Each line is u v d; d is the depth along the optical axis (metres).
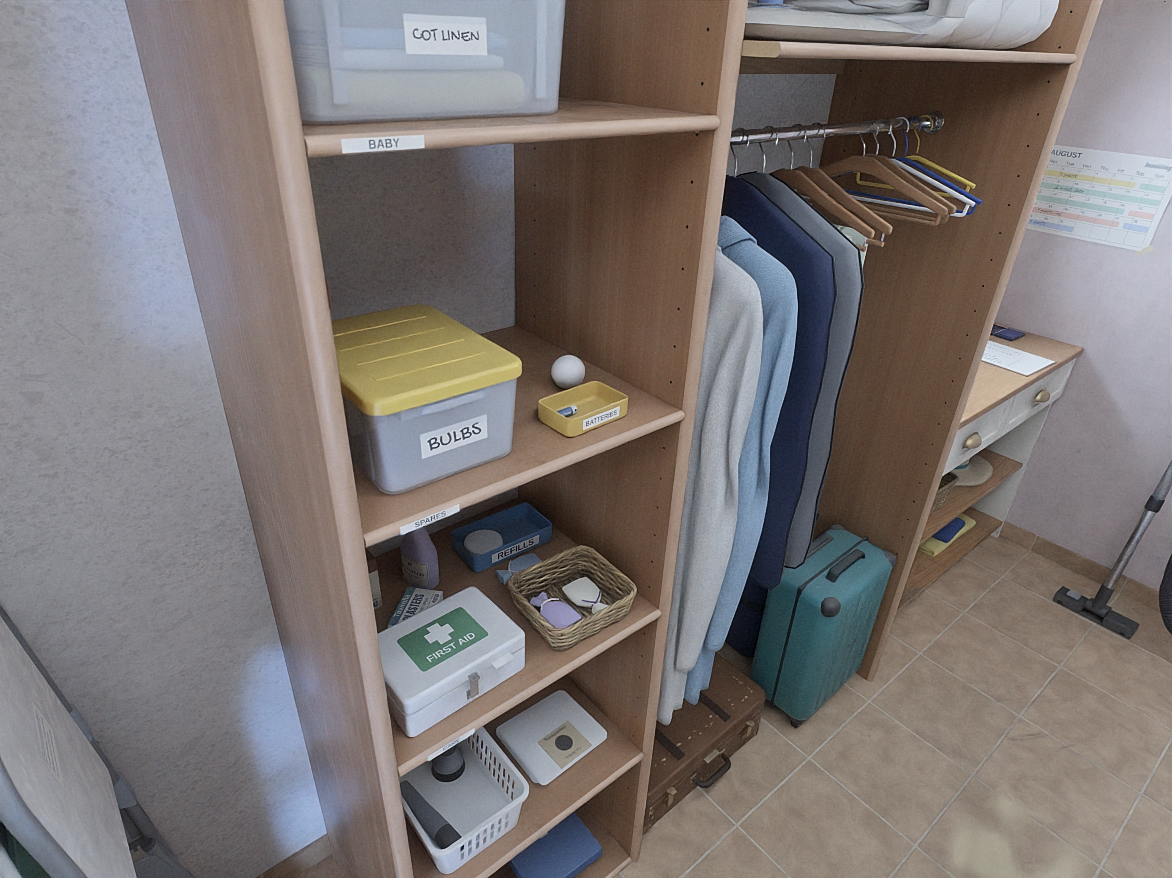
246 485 1.214
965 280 1.742
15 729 0.806
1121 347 2.543
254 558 1.331
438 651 1.164
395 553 1.512
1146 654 2.496
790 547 1.572
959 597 2.726
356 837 1.398
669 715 1.614
